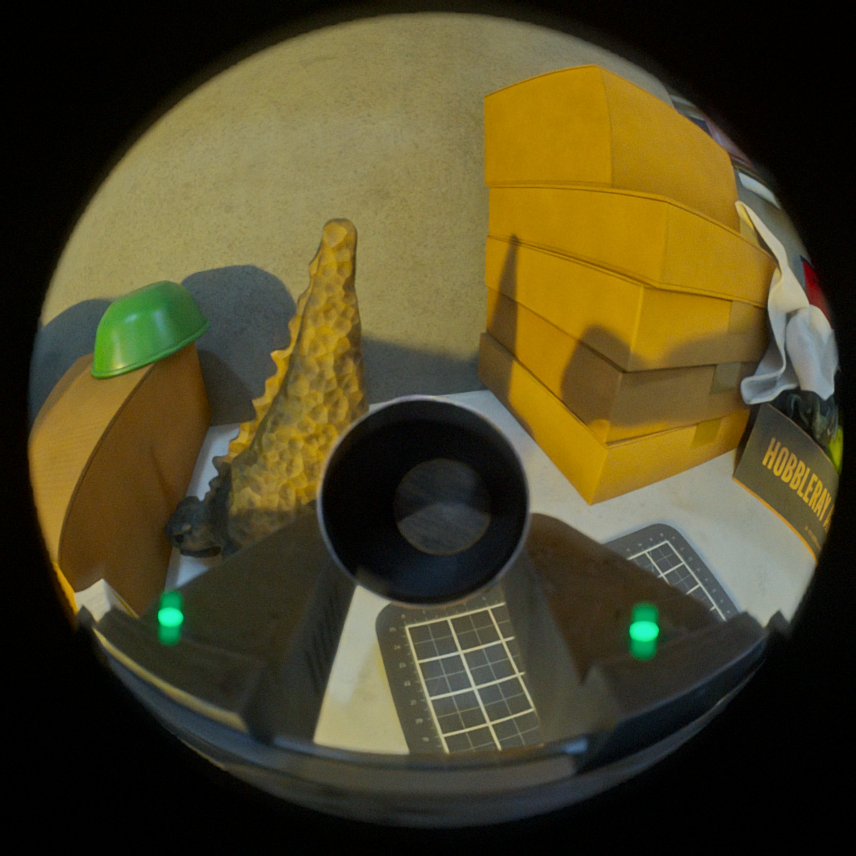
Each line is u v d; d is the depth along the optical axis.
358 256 0.431
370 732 0.148
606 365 0.254
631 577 0.073
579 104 0.196
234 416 0.483
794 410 0.248
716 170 0.214
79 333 0.331
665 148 0.197
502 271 0.384
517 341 0.390
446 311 0.500
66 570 0.084
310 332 0.173
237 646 0.050
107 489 0.163
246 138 0.306
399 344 0.505
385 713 0.159
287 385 0.183
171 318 0.269
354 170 0.374
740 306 0.235
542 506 0.301
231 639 0.052
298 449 0.190
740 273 0.212
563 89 0.202
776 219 0.850
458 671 0.182
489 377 0.462
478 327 0.524
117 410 0.190
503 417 0.417
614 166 0.201
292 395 0.183
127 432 0.203
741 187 1.019
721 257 0.198
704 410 0.286
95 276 0.306
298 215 0.384
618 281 0.222
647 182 0.213
